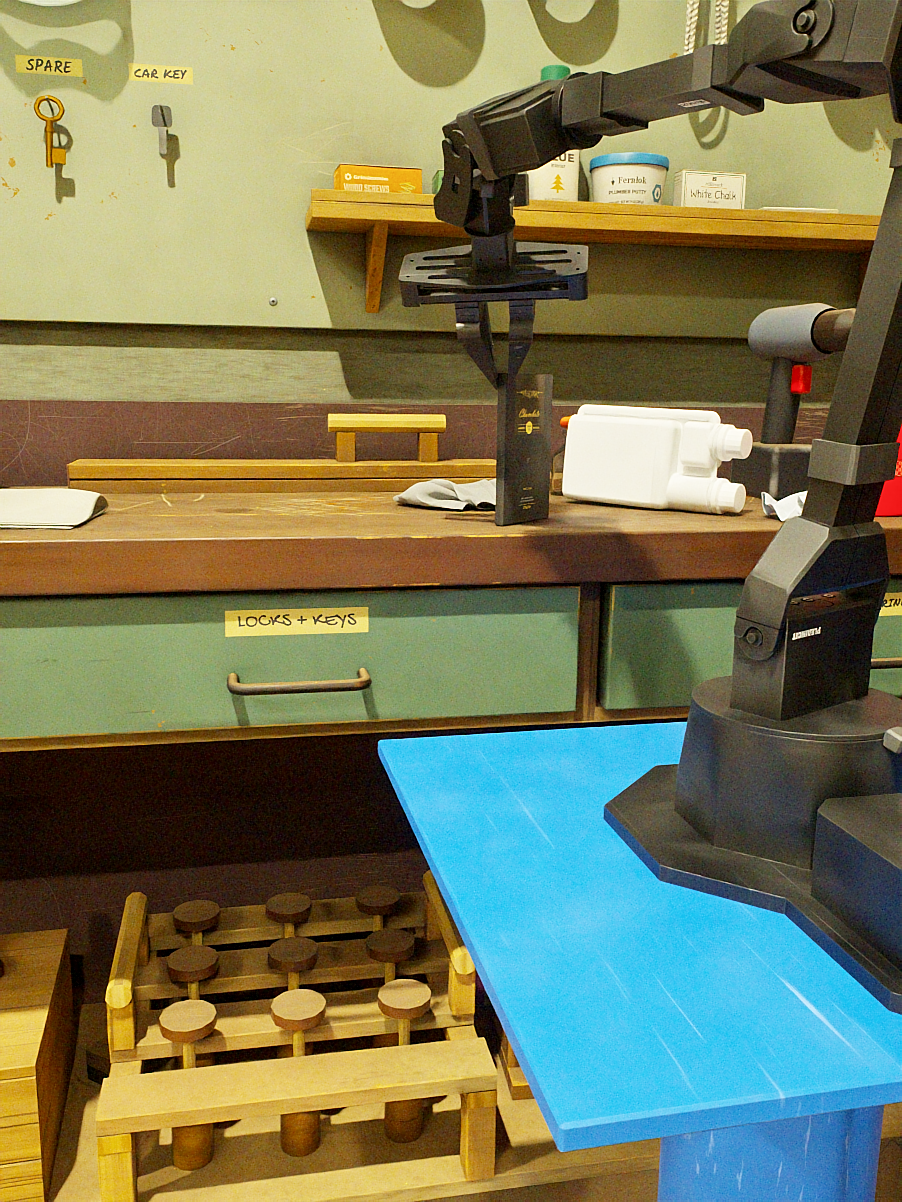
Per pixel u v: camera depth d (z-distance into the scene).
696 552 0.942
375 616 0.911
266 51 1.225
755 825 0.576
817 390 1.459
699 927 0.520
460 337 0.865
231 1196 1.046
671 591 0.960
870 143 1.385
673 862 0.571
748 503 1.171
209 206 1.245
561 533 0.915
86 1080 1.217
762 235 1.268
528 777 0.717
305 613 0.899
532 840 0.617
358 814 1.445
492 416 1.372
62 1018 1.170
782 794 0.565
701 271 1.375
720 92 0.597
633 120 0.672
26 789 1.351
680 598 0.963
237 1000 1.377
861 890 0.493
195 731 0.922
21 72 1.181
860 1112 0.605
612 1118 0.385
